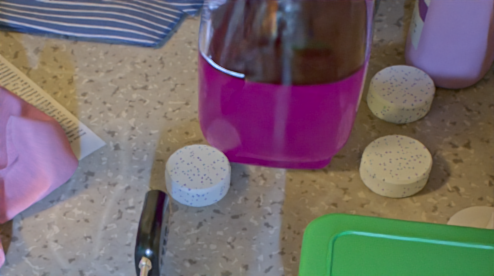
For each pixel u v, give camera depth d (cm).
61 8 62.3
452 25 53.8
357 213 51.6
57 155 51.9
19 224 51.9
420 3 55.4
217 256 50.0
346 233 39.8
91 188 53.6
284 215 51.7
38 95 58.9
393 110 55.3
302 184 53.2
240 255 49.9
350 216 40.4
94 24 61.3
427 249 39.1
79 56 61.4
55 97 58.8
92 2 62.4
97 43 62.2
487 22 53.3
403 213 51.5
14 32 63.2
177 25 63.2
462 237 39.5
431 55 56.0
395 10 63.2
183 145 55.7
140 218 47.4
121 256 50.2
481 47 54.8
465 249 39.0
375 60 60.0
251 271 49.2
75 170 54.6
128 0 62.8
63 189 53.6
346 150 54.9
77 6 62.3
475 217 50.5
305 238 39.8
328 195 52.6
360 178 53.4
